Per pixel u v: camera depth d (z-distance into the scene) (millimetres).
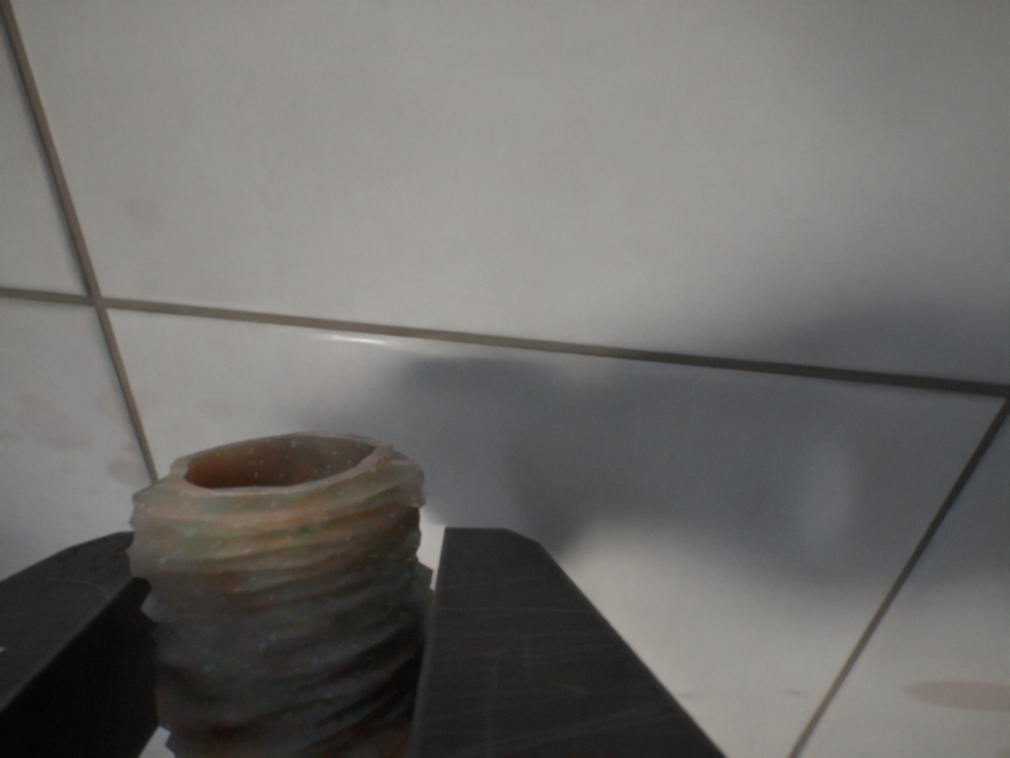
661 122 113
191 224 131
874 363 135
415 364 145
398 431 156
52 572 91
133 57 114
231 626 74
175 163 124
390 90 114
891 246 121
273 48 111
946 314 128
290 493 76
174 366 151
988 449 146
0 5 113
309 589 78
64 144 124
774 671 195
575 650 74
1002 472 147
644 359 141
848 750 214
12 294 146
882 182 115
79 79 117
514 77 111
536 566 92
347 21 108
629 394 145
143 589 92
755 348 136
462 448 157
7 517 185
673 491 159
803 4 102
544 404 148
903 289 126
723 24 104
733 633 186
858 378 139
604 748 61
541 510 166
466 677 70
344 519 81
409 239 129
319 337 143
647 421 148
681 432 149
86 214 131
